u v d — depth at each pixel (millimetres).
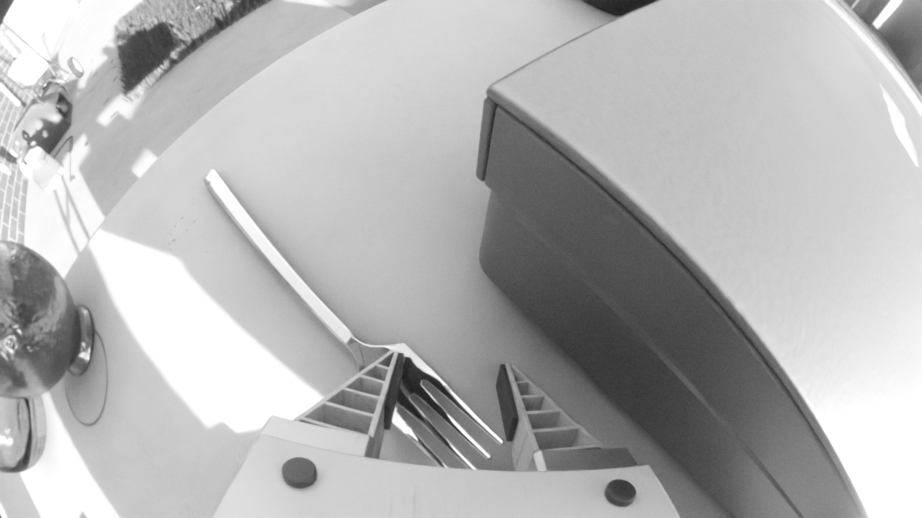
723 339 51
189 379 125
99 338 124
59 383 109
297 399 128
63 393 107
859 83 93
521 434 94
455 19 207
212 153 164
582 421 131
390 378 106
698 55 66
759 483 69
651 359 78
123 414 113
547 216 72
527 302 120
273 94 179
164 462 109
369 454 69
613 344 89
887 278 50
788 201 53
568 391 135
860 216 56
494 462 125
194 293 138
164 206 152
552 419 101
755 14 88
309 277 144
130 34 1231
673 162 53
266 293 141
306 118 173
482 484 53
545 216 72
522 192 72
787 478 55
